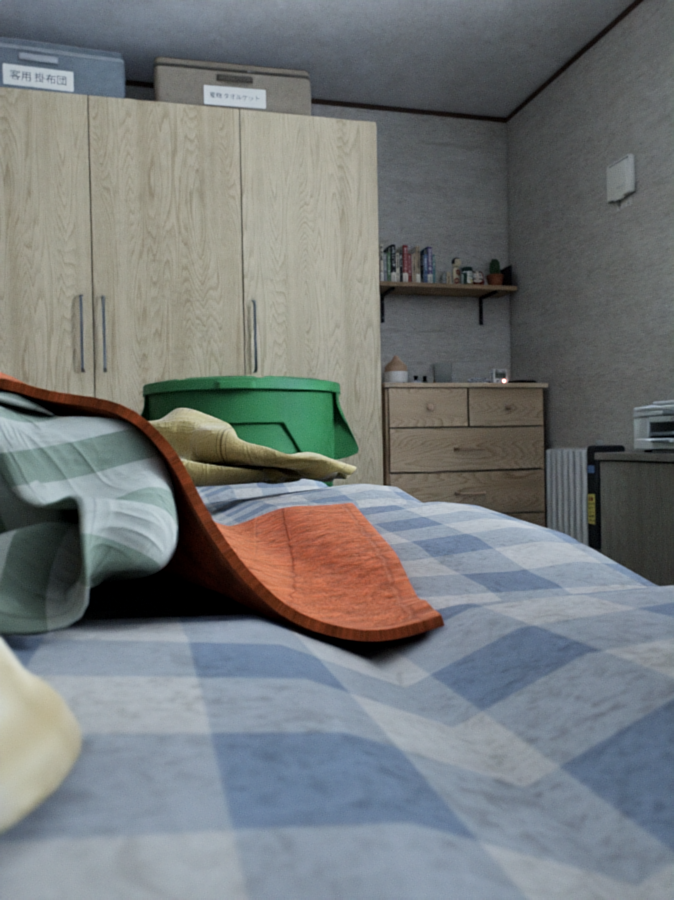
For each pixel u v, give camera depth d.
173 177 3.061
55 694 0.126
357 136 3.258
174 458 0.285
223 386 2.303
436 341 4.004
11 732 0.105
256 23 3.125
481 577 0.395
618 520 2.235
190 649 0.210
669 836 0.132
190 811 0.112
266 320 3.162
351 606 0.342
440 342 4.010
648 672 0.187
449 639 0.261
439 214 4.004
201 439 0.901
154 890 0.091
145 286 3.035
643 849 0.131
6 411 0.280
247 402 2.352
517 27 3.195
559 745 0.171
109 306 3.000
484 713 0.199
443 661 0.244
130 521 0.234
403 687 0.235
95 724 0.144
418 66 3.511
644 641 0.215
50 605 0.210
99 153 2.987
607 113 3.221
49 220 2.941
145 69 3.488
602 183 3.266
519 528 0.487
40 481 0.251
